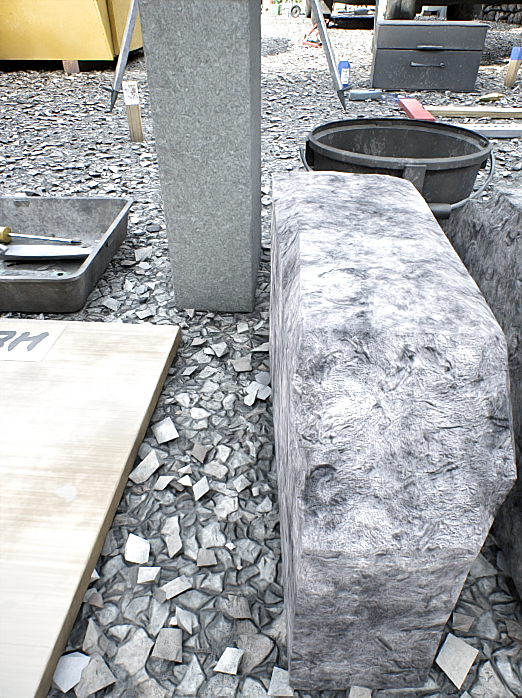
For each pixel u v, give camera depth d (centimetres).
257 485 40.5
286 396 26.4
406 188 38.6
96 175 107.6
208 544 36.1
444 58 196.0
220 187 52.1
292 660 25.8
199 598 32.8
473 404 20.9
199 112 47.8
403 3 271.8
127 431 42.4
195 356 54.5
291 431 23.0
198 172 51.3
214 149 49.8
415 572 21.3
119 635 30.9
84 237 80.0
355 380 21.0
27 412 44.3
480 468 20.5
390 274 25.7
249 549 35.7
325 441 20.6
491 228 39.1
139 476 40.5
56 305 60.0
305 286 24.7
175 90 46.7
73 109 171.9
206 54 44.9
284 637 30.8
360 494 20.4
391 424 20.8
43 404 45.1
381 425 20.8
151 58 45.2
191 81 46.2
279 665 29.5
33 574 31.9
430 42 193.5
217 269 58.0
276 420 39.8
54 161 116.8
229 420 46.5
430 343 21.2
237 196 52.6
